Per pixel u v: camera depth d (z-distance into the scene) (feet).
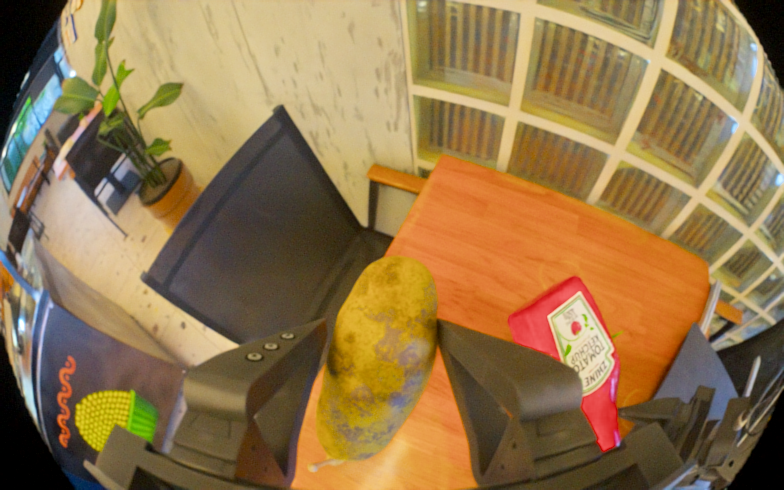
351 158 2.666
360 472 1.164
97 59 1.658
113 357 2.170
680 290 1.414
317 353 0.406
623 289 1.487
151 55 2.425
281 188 2.236
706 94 0.795
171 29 1.954
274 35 1.771
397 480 1.135
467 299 1.569
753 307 1.333
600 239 1.664
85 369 1.710
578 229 1.713
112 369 2.133
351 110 2.164
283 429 0.291
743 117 0.667
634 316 1.397
